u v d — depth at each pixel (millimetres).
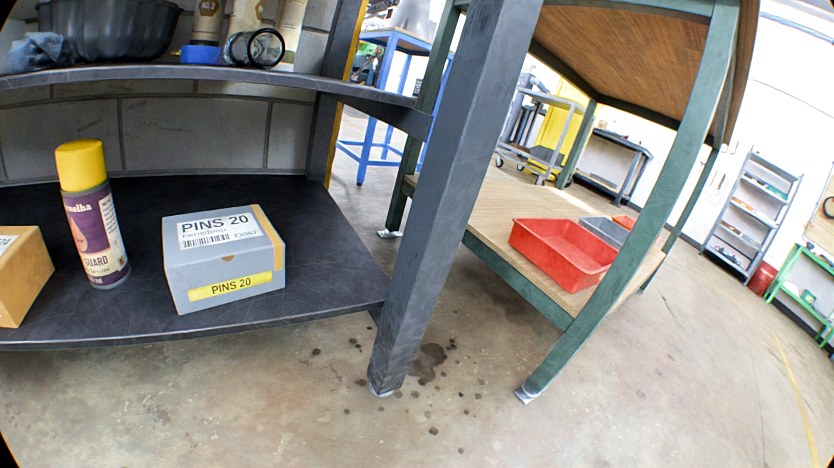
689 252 2537
